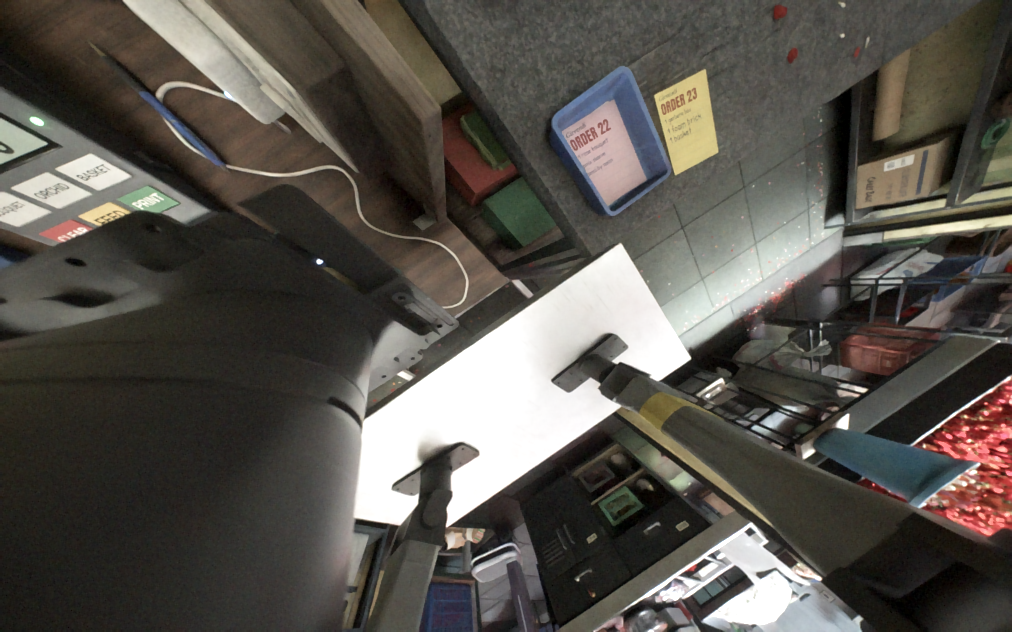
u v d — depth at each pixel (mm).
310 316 56
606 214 307
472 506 510
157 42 195
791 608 3351
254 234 58
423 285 332
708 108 305
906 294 1934
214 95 214
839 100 1226
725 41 280
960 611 74
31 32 178
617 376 309
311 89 124
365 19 101
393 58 107
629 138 287
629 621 1027
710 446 163
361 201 274
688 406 207
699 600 3591
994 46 859
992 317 2672
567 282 351
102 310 50
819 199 1477
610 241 344
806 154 1307
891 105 1122
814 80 332
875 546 92
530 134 262
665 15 253
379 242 296
